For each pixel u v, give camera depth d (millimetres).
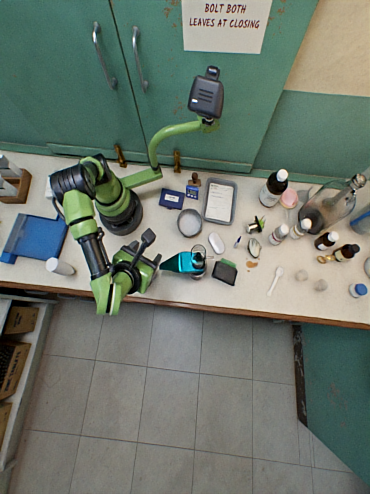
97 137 853
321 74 594
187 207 916
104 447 1415
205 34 507
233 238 879
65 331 1610
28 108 764
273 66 553
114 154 923
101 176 589
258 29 488
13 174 883
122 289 414
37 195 925
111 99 691
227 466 1393
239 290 820
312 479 1382
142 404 1485
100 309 375
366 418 925
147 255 856
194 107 508
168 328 1624
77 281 824
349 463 998
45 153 974
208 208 907
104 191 681
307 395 1370
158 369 1545
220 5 459
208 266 846
